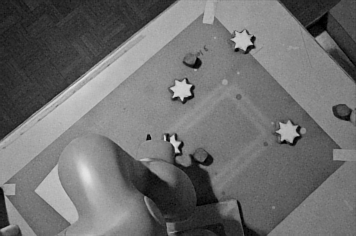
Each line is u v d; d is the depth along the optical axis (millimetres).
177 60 784
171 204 474
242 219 731
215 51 785
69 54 1589
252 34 788
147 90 776
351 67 1364
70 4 1624
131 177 415
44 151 764
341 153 744
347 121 754
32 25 1615
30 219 744
